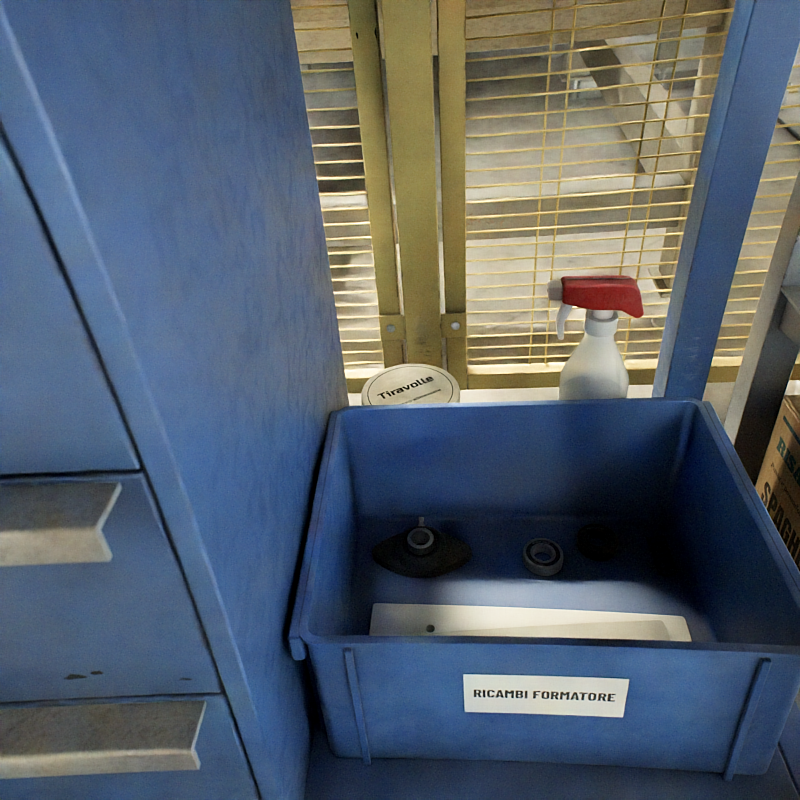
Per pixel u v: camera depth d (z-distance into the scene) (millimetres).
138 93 326
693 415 726
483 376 1054
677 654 524
